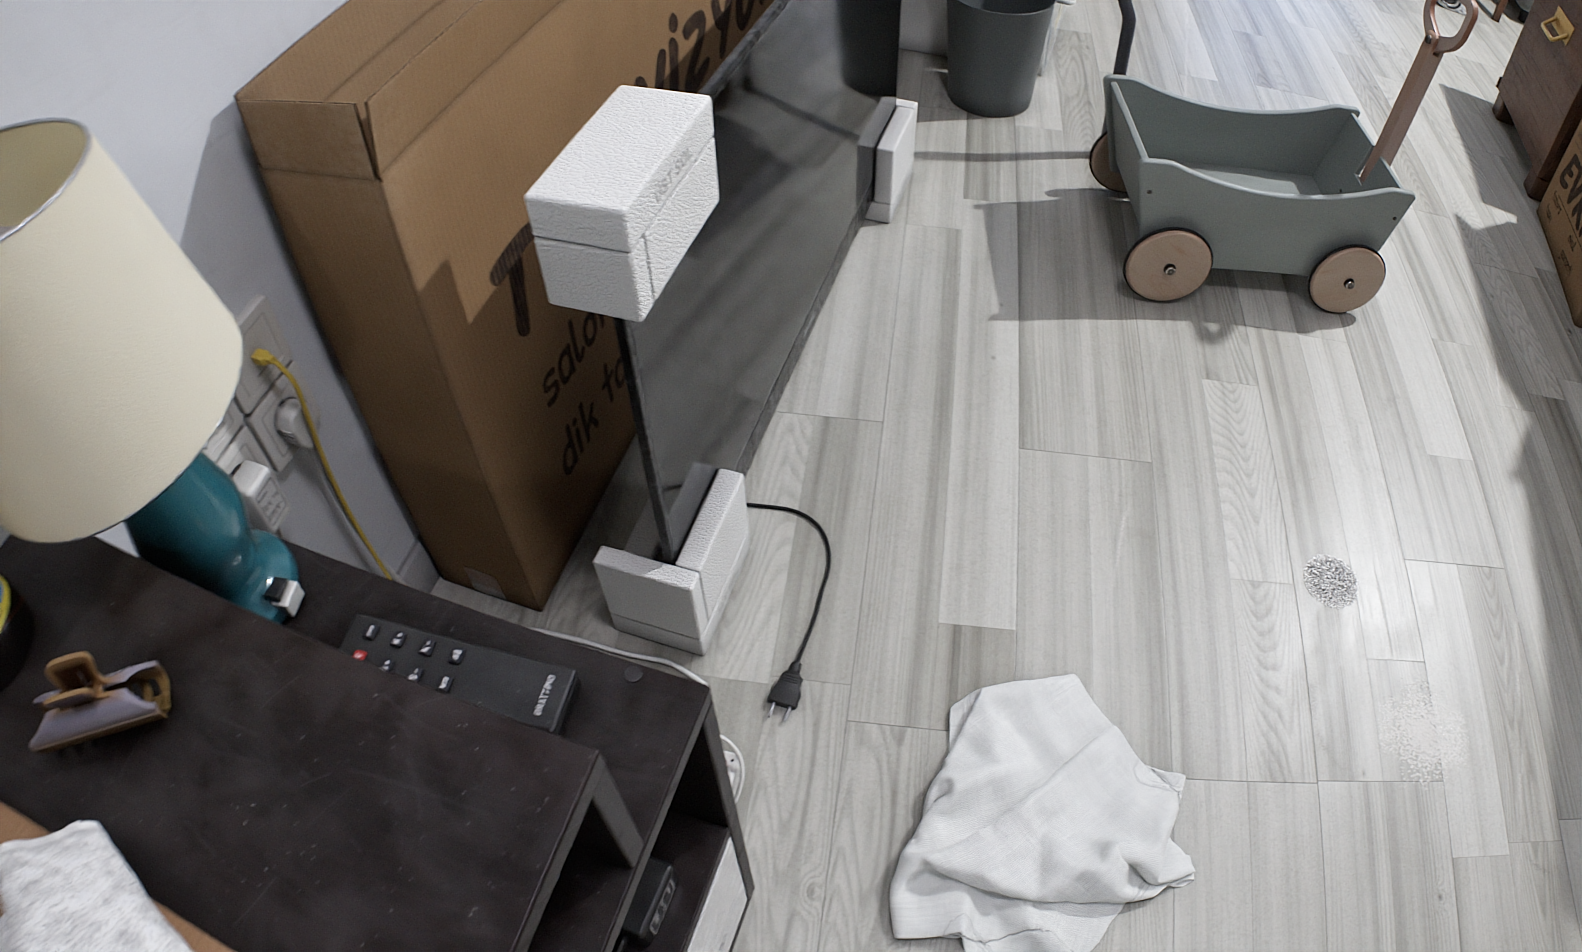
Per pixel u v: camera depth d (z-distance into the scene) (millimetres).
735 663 1197
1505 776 1084
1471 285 1682
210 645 477
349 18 795
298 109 684
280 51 749
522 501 1114
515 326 1003
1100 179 1754
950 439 1412
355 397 982
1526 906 974
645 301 775
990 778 1076
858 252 1654
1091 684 1184
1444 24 2480
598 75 1022
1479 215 1835
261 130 711
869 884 1035
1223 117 1612
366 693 467
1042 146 1866
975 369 1495
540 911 417
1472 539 1316
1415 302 1637
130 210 418
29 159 427
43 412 390
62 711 414
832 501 1344
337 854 414
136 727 444
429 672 608
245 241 785
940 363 1501
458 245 863
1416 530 1325
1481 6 2633
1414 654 1201
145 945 343
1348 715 1150
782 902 1022
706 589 1139
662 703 622
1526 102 1926
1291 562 1292
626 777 591
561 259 749
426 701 466
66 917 338
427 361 892
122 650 471
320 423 966
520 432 1072
